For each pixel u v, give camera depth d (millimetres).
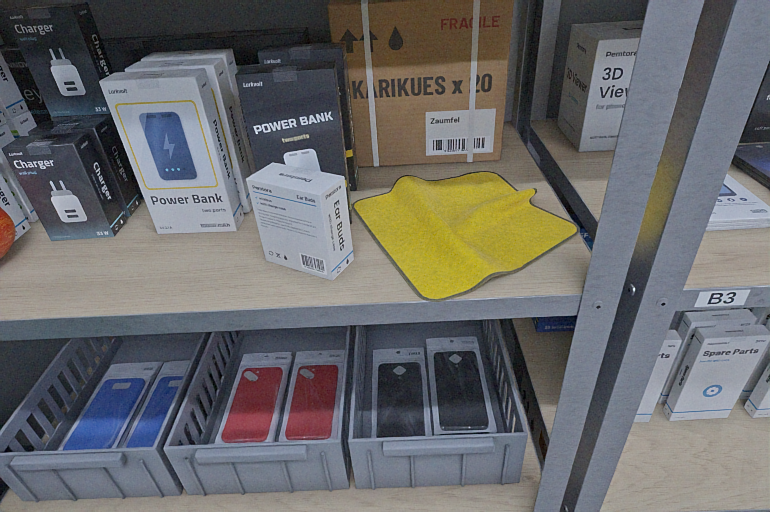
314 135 501
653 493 691
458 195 606
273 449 646
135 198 620
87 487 705
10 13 516
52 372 792
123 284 491
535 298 444
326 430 774
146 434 784
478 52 602
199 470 683
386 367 888
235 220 559
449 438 646
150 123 491
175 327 460
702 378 727
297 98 478
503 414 783
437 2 570
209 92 497
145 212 614
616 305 446
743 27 312
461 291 453
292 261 491
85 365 1168
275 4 727
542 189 610
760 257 474
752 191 579
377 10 575
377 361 910
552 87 802
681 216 392
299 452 642
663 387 795
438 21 582
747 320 708
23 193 591
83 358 1154
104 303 467
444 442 642
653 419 789
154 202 544
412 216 561
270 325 460
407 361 907
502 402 792
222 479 697
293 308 448
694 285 445
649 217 422
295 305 450
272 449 647
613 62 626
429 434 778
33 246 560
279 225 471
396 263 494
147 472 678
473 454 668
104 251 544
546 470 599
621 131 351
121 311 456
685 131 363
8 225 526
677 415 777
